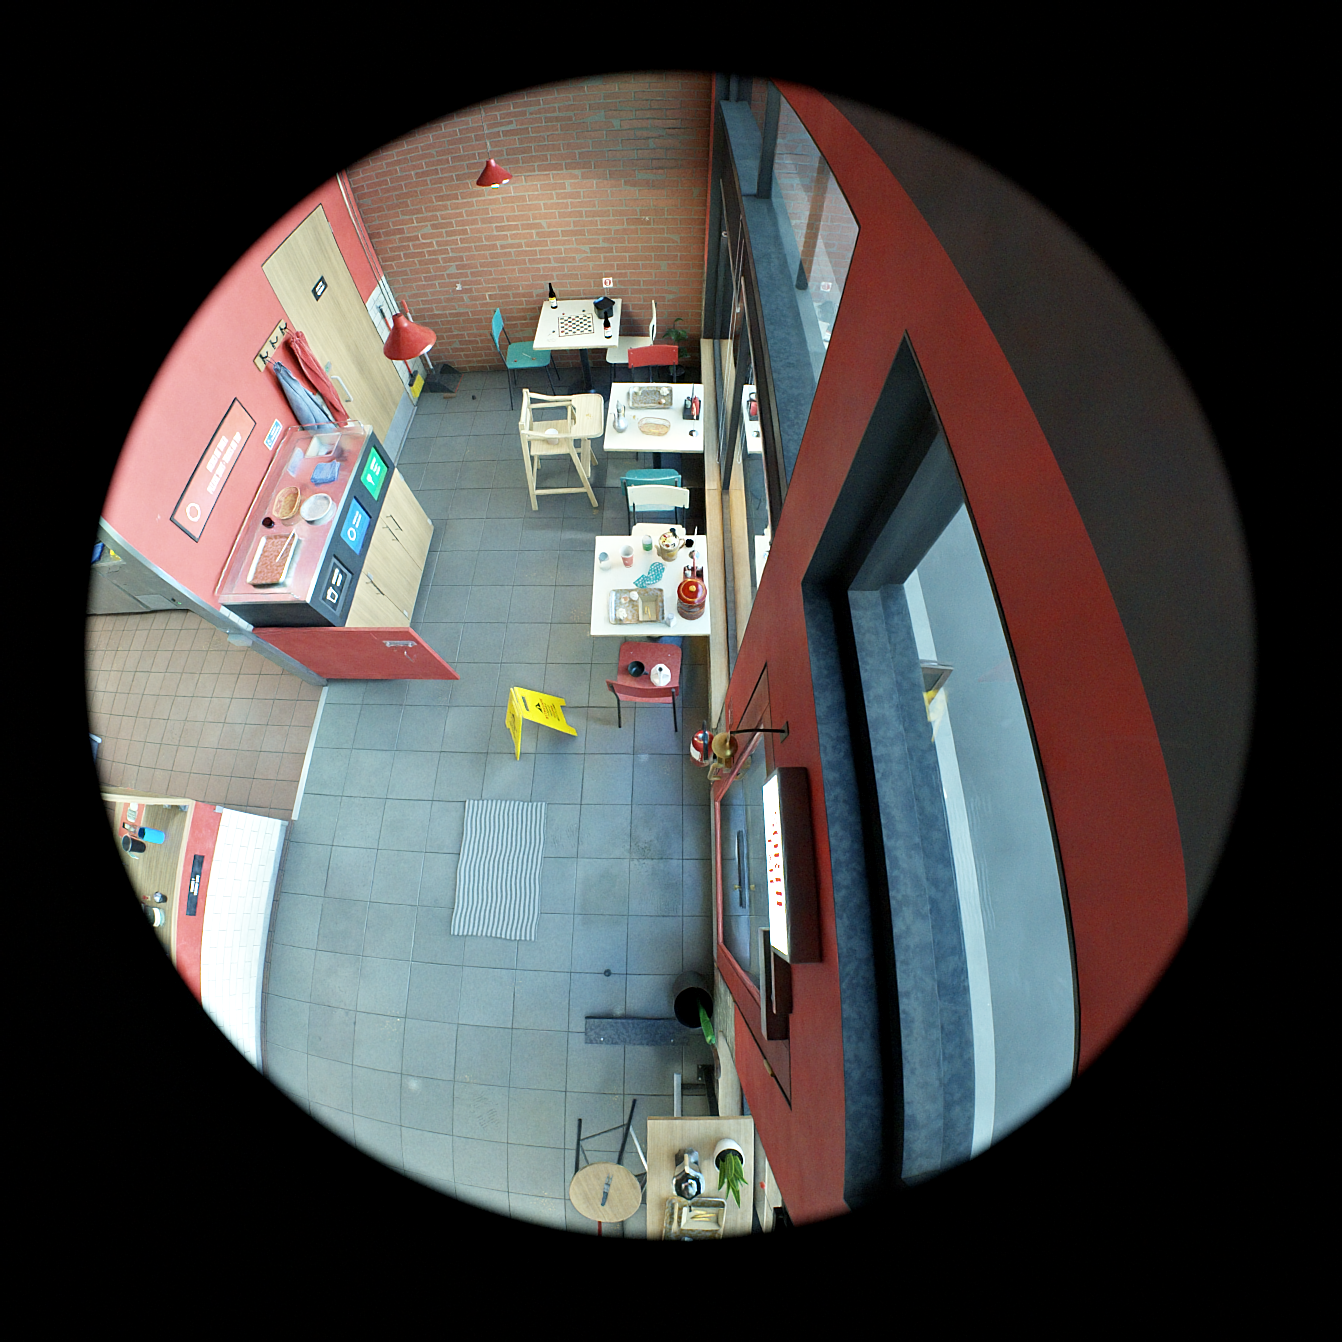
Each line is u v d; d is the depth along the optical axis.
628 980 2.845
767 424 1.694
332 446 3.141
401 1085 2.570
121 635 3.765
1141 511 0.236
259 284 2.557
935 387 0.453
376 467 3.253
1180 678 0.214
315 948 2.867
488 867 3.092
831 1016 0.729
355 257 3.522
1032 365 0.315
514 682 3.600
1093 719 0.274
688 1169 1.568
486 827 3.191
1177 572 0.214
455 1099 2.553
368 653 3.106
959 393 0.412
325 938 2.895
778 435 1.318
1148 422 0.223
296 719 3.478
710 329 4.198
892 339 0.540
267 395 2.834
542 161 3.246
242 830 2.727
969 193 0.351
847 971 0.705
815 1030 0.806
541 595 3.890
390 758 3.372
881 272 0.554
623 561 3.059
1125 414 0.239
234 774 3.304
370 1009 2.738
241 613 2.699
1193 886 0.191
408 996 2.780
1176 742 0.215
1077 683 0.288
